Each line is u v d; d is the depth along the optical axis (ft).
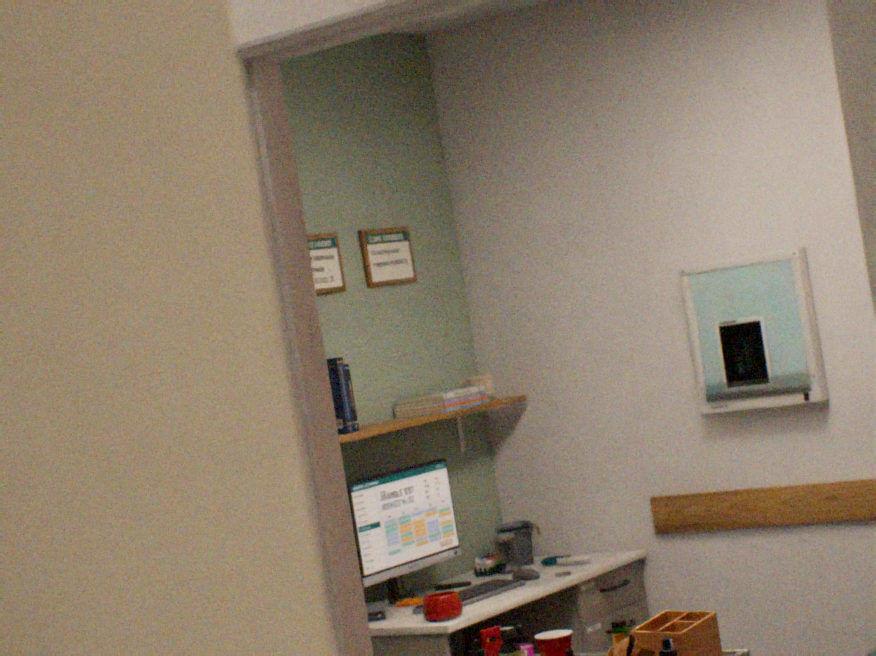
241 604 3.230
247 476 3.282
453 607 18.531
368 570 19.579
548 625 20.592
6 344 2.889
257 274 3.369
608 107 21.176
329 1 8.644
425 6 8.527
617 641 12.896
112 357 3.062
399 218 21.718
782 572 20.448
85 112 3.082
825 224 19.757
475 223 22.412
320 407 9.354
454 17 21.651
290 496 3.365
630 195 21.118
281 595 3.314
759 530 20.564
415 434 21.450
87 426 3.000
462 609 18.649
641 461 21.368
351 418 19.574
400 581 20.427
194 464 3.182
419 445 21.484
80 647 2.931
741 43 20.128
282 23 8.823
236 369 3.294
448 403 20.857
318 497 9.226
